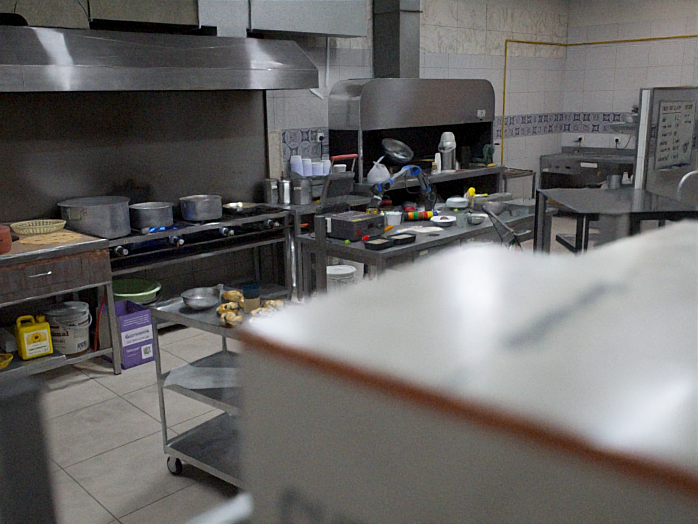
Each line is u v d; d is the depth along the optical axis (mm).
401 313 390
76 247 4196
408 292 431
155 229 5198
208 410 4007
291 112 6439
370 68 7134
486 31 8437
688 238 801
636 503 243
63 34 4395
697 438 244
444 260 512
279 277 6422
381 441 322
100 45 4491
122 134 5336
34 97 4832
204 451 3246
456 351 331
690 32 8643
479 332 356
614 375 299
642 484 240
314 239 4471
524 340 344
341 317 385
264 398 374
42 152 4934
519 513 278
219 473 3040
